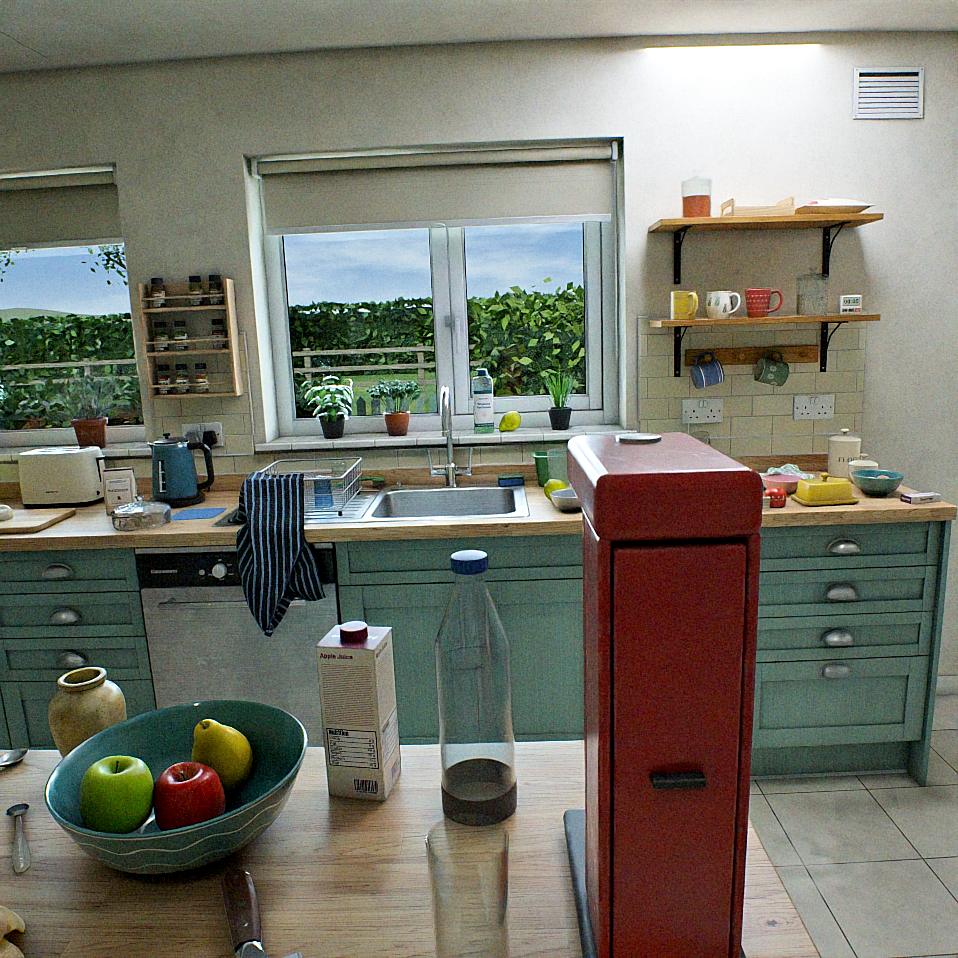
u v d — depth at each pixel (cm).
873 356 267.0
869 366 267.7
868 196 256.6
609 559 53.6
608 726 56.0
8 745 236.8
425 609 226.7
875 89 249.4
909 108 250.5
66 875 76.8
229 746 85.8
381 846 80.5
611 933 64.3
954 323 264.3
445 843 80.7
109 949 67.0
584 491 58.7
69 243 270.3
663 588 53.7
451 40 246.8
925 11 229.8
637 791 56.8
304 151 257.8
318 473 265.4
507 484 265.3
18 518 235.9
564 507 224.4
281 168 261.9
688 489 52.2
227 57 250.9
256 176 263.6
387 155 261.1
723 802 56.9
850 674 226.3
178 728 92.8
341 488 263.3
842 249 260.1
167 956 66.1
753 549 53.3
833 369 267.2
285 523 218.4
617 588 53.7
